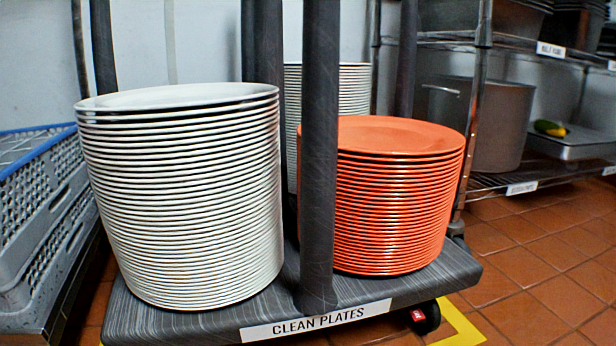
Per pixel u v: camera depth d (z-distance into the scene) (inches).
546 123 40.49
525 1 24.19
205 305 15.47
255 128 13.86
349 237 18.16
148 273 14.51
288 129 27.57
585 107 53.15
